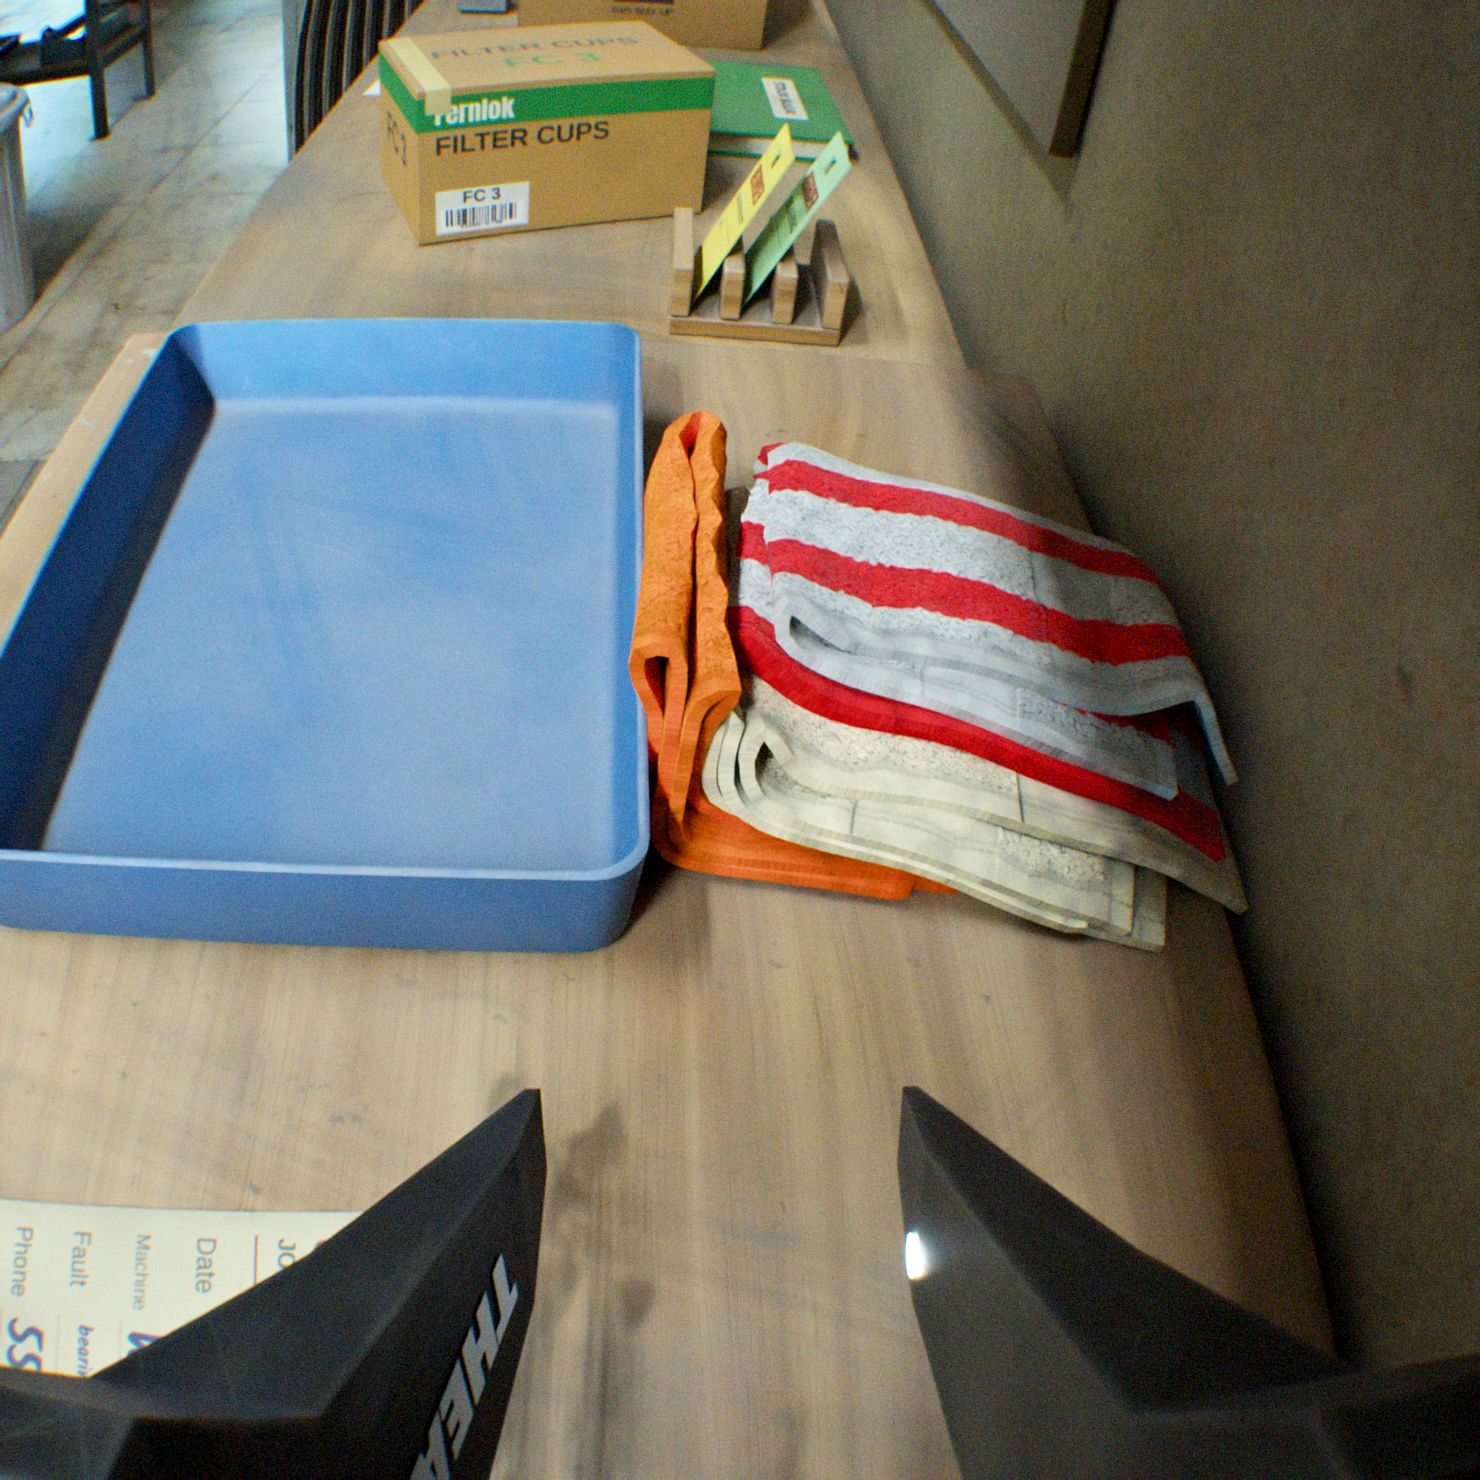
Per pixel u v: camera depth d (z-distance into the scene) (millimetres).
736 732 331
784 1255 285
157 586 415
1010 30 598
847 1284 281
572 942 327
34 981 308
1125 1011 342
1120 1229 296
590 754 383
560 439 497
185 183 2812
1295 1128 337
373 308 687
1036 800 361
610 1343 265
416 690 393
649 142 758
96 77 2911
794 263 676
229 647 398
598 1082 312
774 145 668
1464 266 262
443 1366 85
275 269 717
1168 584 456
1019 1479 81
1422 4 258
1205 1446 55
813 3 1328
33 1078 288
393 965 328
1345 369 327
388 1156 291
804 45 1173
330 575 427
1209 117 404
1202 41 402
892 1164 304
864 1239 290
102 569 404
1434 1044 274
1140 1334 73
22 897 299
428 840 354
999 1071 326
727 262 668
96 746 363
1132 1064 330
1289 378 361
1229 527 405
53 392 2098
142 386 433
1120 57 486
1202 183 416
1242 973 356
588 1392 256
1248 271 385
